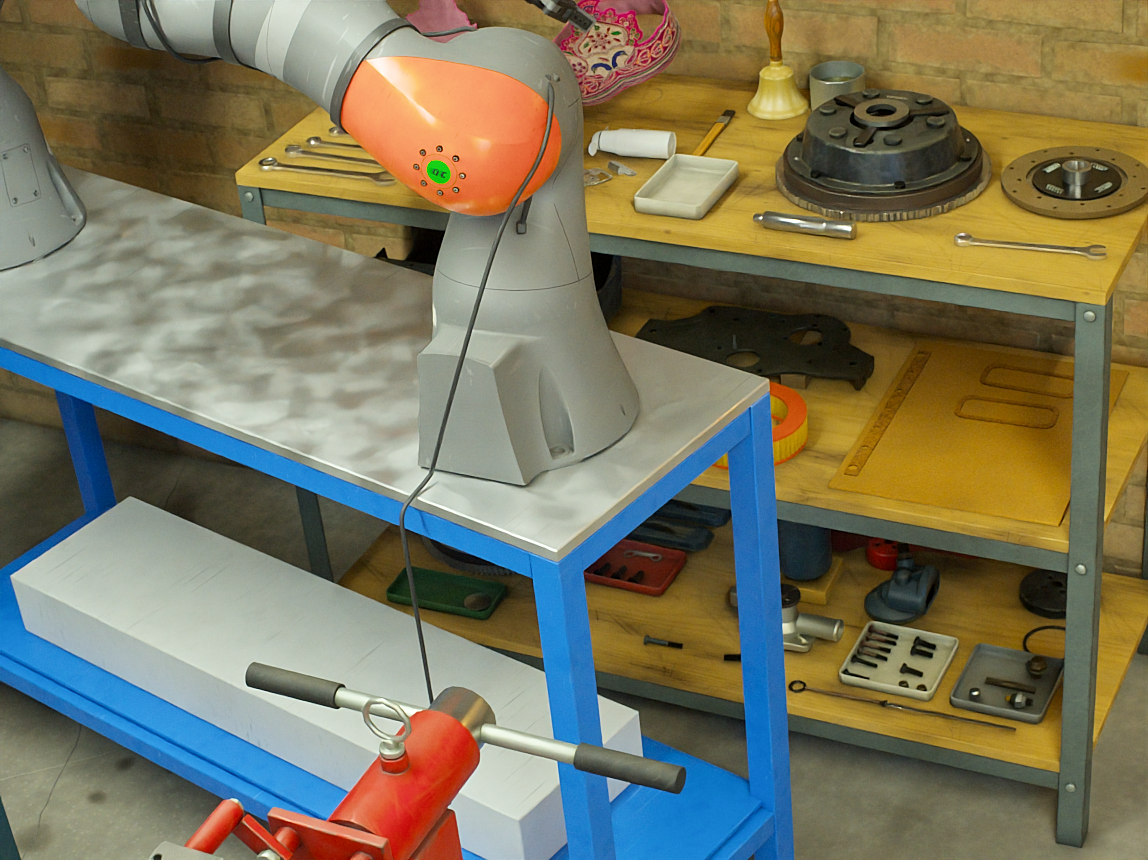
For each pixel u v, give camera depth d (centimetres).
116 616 308.5
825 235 268.3
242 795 292.2
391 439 244.9
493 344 230.3
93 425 343.6
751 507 254.4
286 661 296.4
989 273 256.8
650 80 311.8
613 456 237.8
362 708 186.1
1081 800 292.2
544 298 230.9
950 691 305.7
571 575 227.7
